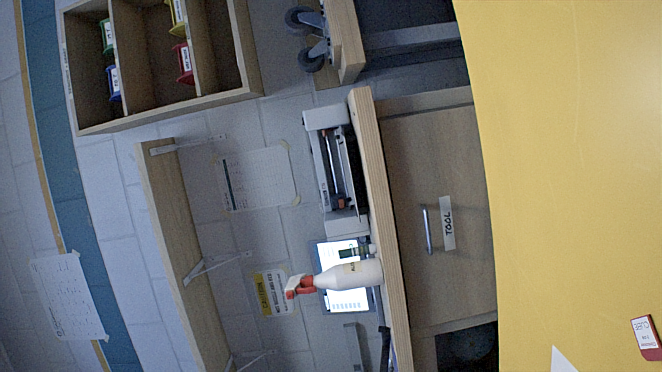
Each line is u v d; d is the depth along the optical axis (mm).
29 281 1593
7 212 1544
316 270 1455
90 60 1300
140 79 1306
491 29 417
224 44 1391
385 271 823
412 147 810
